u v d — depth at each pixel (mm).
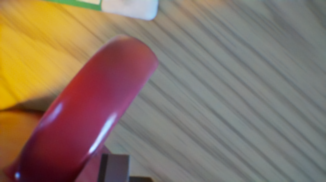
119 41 155
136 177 142
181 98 218
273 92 216
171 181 221
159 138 220
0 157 148
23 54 219
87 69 141
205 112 218
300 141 217
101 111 137
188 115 218
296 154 218
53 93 220
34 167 136
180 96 218
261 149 218
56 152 135
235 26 214
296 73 215
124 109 141
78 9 216
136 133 220
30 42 218
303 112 216
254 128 218
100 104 137
